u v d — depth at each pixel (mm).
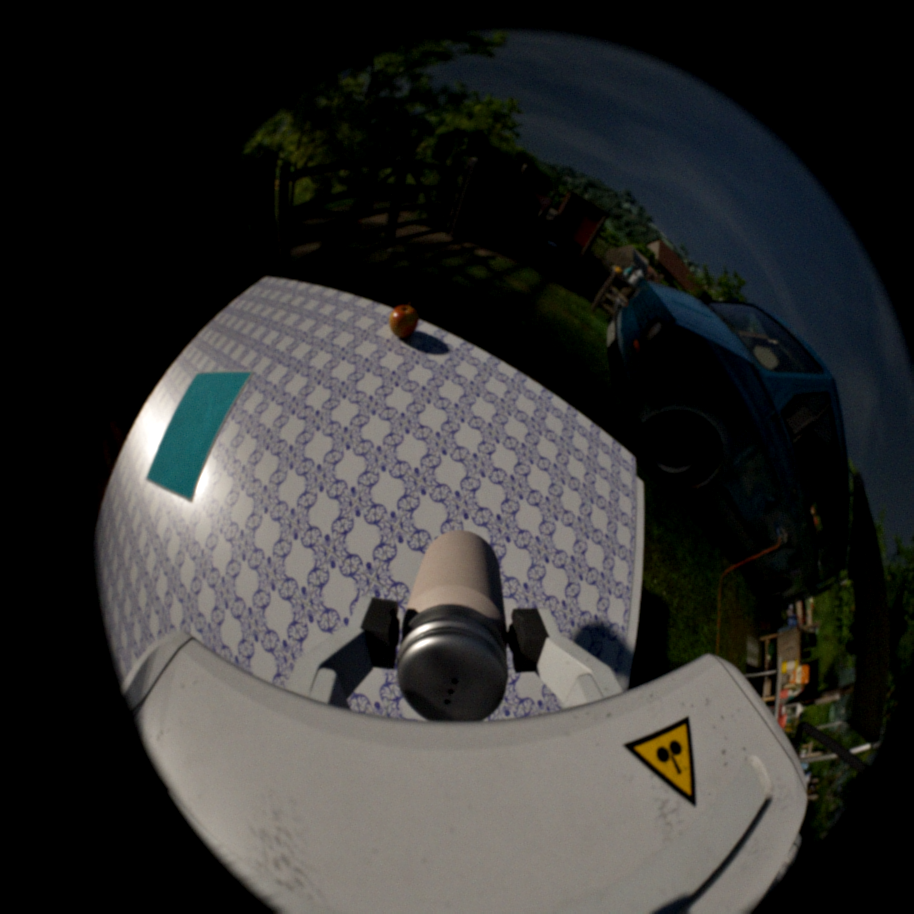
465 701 64
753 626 2243
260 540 192
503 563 322
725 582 2019
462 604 85
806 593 1833
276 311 281
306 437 259
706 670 55
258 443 218
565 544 372
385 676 216
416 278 1676
